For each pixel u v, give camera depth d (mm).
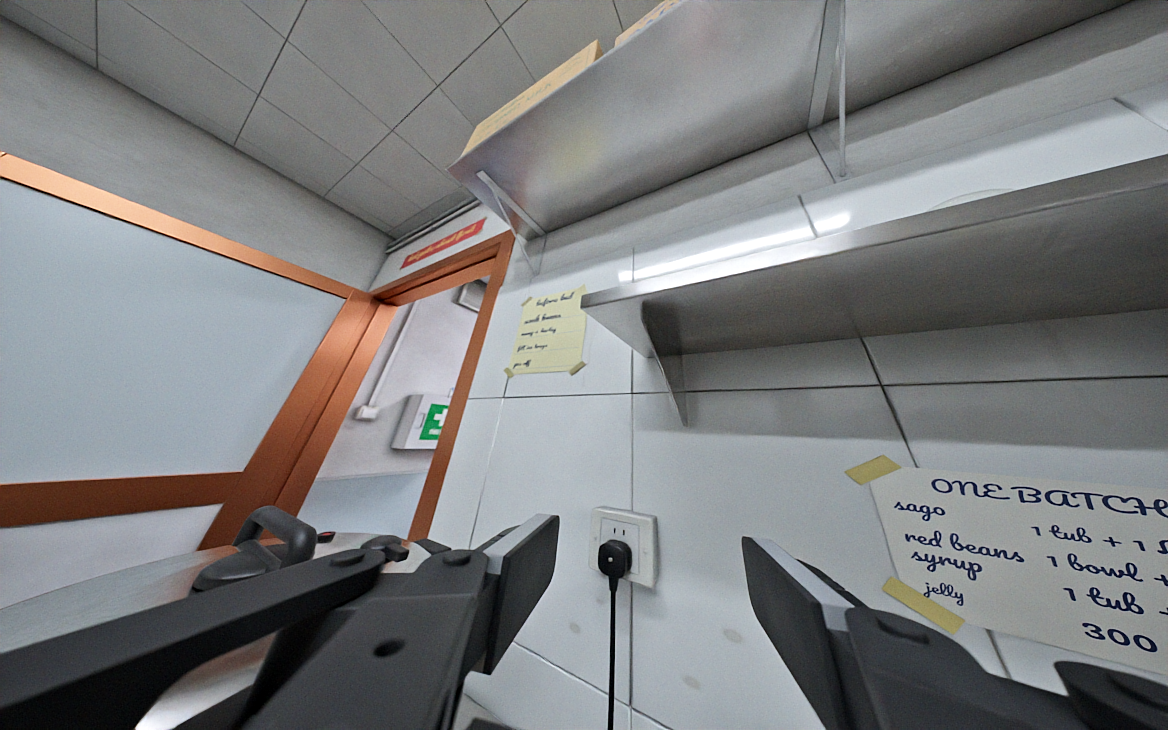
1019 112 370
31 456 680
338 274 1413
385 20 785
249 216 1177
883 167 427
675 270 527
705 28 406
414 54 853
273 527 236
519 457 512
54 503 686
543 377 572
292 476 1062
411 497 1525
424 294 1357
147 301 851
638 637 318
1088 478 225
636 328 341
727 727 258
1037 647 205
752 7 384
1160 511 204
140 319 836
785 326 314
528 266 809
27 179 723
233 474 925
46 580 669
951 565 237
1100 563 207
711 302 268
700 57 436
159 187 996
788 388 357
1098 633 196
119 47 871
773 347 384
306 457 1111
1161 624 188
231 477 920
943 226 169
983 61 424
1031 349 270
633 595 337
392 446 1471
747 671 267
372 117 1034
